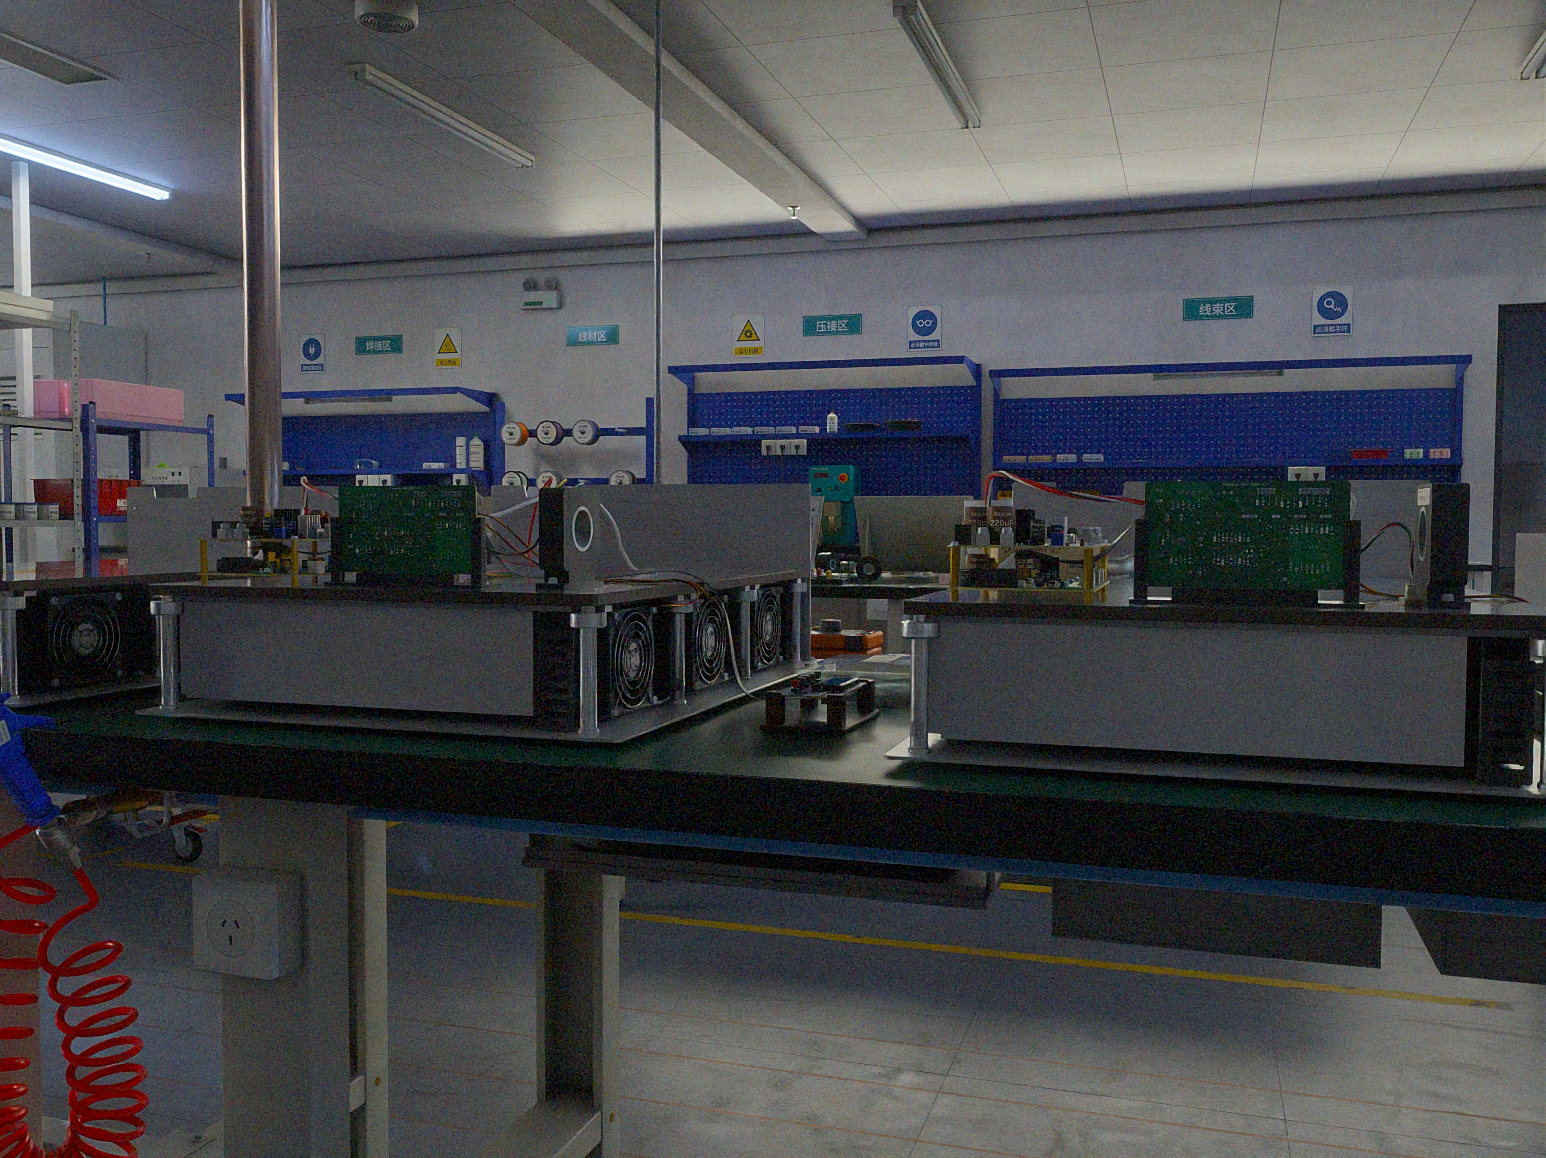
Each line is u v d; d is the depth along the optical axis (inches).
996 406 290.34
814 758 40.23
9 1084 48.01
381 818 51.11
